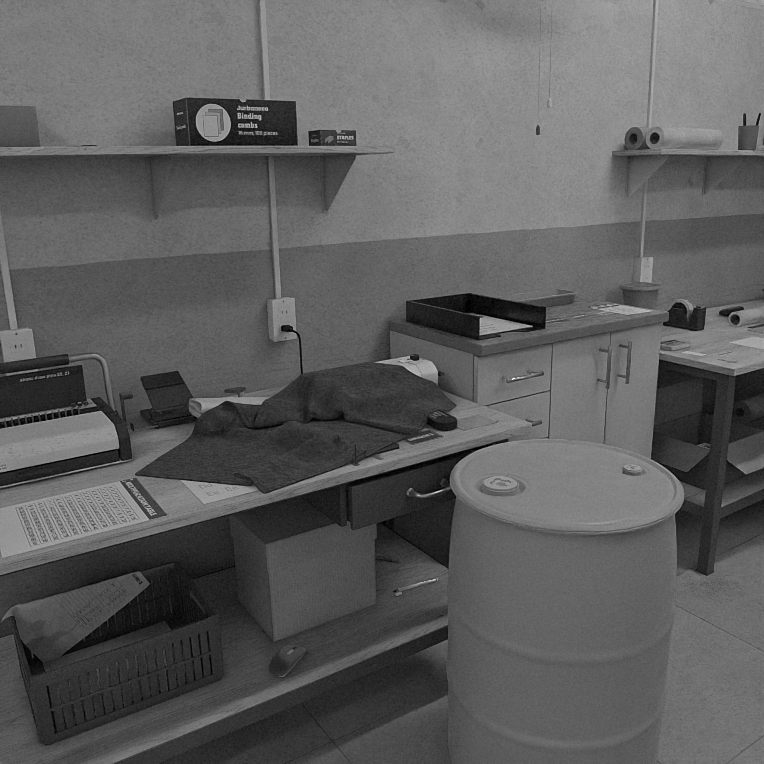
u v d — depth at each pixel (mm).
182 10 1814
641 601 1369
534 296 2575
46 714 1457
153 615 1861
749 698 1912
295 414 1826
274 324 2095
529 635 1385
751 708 1875
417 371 2002
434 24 2215
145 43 1784
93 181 1788
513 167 2503
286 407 1830
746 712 1862
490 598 1421
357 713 1901
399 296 2360
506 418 1845
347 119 2126
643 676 1424
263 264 2081
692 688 1959
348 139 1982
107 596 1775
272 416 1789
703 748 1749
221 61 1894
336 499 1614
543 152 2563
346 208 2187
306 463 1570
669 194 2983
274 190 2038
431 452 1648
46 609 1702
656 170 2909
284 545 1758
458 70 2298
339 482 1527
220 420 1739
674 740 1778
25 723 1540
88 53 1720
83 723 1504
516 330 2130
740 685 1963
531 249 2629
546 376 2161
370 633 1838
